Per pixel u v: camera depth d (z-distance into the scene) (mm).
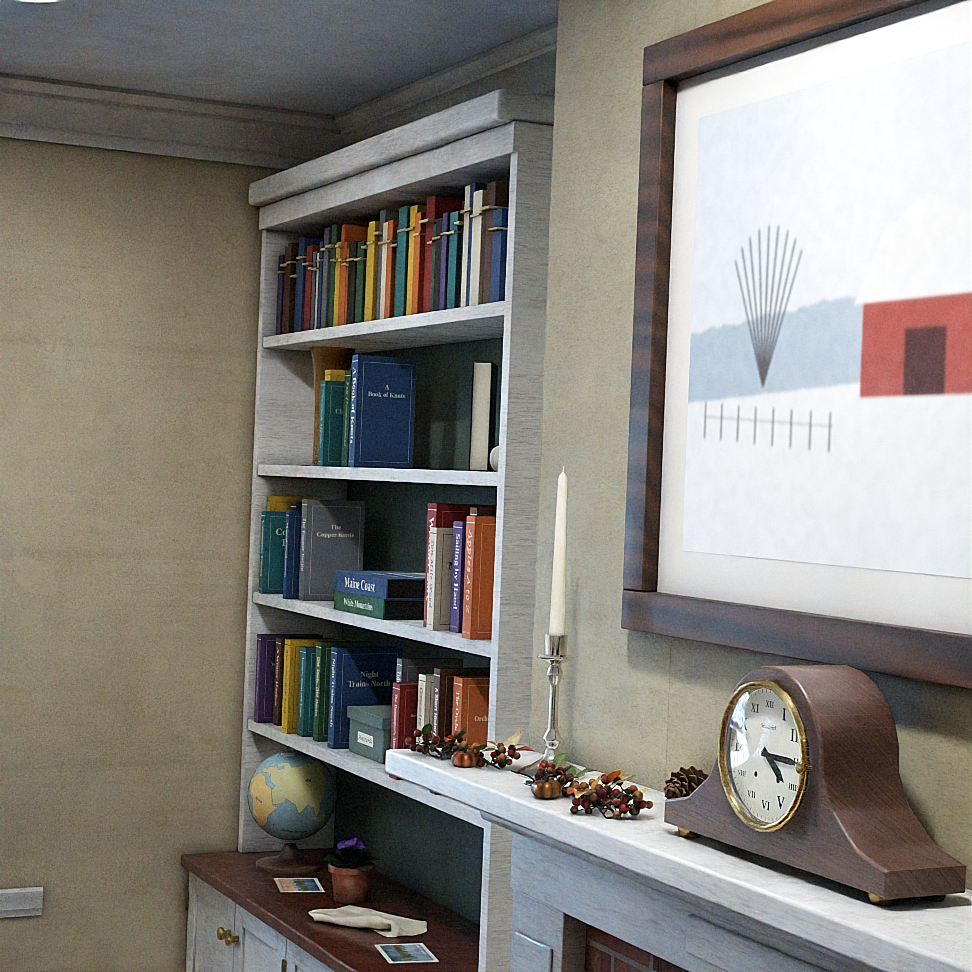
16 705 4595
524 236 3539
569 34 2834
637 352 2560
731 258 2402
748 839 2058
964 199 2001
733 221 2401
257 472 4802
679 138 2527
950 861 1893
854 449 2158
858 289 2162
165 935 4776
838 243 2199
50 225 4610
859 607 2141
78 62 4293
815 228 2241
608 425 2686
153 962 4763
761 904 1921
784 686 2008
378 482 4727
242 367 4841
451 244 3866
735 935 2245
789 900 1881
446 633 3749
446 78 4228
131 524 4717
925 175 2061
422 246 4005
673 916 2383
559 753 2783
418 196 4135
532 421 3554
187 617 4787
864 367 2147
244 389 4845
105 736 4697
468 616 3634
